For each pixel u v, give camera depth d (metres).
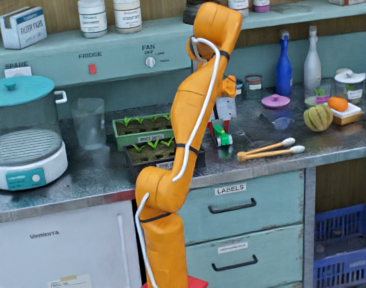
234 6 2.156
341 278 2.391
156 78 2.327
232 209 1.865
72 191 1.783
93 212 1.811
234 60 2.372
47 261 1.840
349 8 2.199
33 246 1.809
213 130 2.002
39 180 1.786
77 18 2.231
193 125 1.365
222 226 1.929
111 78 2.088
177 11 2.307
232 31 1.421
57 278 1.872
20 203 1.740
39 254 1.824
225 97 1.884
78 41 2.050
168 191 1.318
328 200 2.823
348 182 2.809
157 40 2.072
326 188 2.793
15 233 1.779
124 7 2.054
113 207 1.820
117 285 1.934
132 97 2.334
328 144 1.941
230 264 1.995
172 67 2.122
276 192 1.926
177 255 1.409
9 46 2.017
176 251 1.403
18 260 1.816
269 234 1.985
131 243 1.884
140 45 2.064
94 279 1.905
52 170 1.823
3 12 2.162
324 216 2.545
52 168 1.821
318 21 2.458
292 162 1.863
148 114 2.285
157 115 2.129
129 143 2.004
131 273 1.928
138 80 2.313
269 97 2.323
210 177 1.816
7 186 1.795
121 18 2.074
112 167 1.906
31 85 1.817
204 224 1.910
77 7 2.215
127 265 1.860
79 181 1.837
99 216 1.821
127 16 2.067
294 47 2.410
